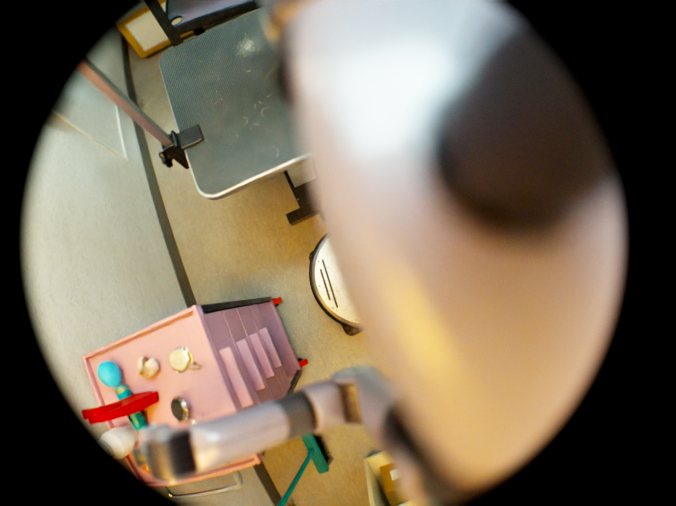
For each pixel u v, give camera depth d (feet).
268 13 0.681
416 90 0.371
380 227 0.340
